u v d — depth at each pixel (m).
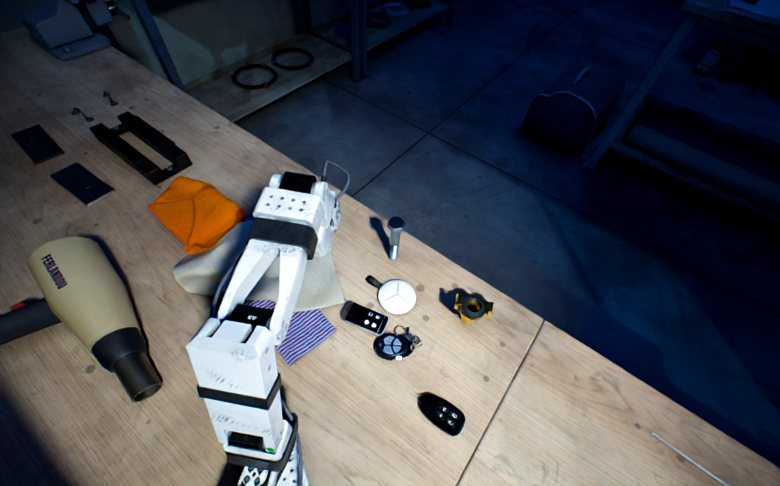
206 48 2.148
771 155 1.920
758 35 1.392
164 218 0.586
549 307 1.578
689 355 1.492
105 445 0.406
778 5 1.476
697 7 1.414
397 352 0.484
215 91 2.069
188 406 0.436
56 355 0.459
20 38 0.899
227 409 0.274
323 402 0.450
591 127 2.064
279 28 2.476
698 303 1.649
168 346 0.477
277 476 0.364
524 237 1.806
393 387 0.467
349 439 0.428
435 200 1.913
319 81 2.515
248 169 0.684
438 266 0.585
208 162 0.688
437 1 3.096
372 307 0.532
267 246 0.293
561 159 2.199
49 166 0.651
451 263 0.590
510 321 0.536
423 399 0.460
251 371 0.241
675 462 0.439
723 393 1.407
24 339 0.468
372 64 2.707
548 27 3.348
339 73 2.597
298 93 2.409
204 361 0.241
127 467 0.396
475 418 0.452
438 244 1.739
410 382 0.472
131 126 0.688
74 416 0.421
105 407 0.429
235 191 0.649
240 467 0.403
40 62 0.844
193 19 2.005
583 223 1.894
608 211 1.961
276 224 0.296
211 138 0.729
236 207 0.578
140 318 0.496
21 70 0.819
